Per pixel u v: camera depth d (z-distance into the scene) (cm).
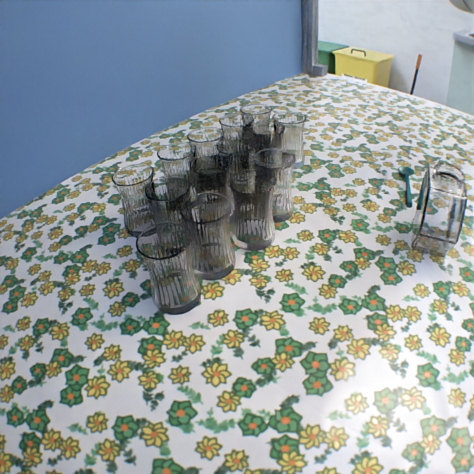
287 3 95.2
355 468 25.2
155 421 30.0
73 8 51.3
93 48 58.6
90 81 61.5
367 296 40.9
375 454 26.0
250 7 84.9
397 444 26.3
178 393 32.5
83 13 53.3
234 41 86.3
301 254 47.2
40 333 37.9
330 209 54.5
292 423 29.5
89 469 25.5
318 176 62.1
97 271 46.2
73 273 46.0
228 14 80.5
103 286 44.0
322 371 33.7
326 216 53.2
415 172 62.6
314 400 31.2
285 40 102.1
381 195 57.0
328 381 32.7
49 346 36.5
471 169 63.6
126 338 37.8
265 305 40.9
